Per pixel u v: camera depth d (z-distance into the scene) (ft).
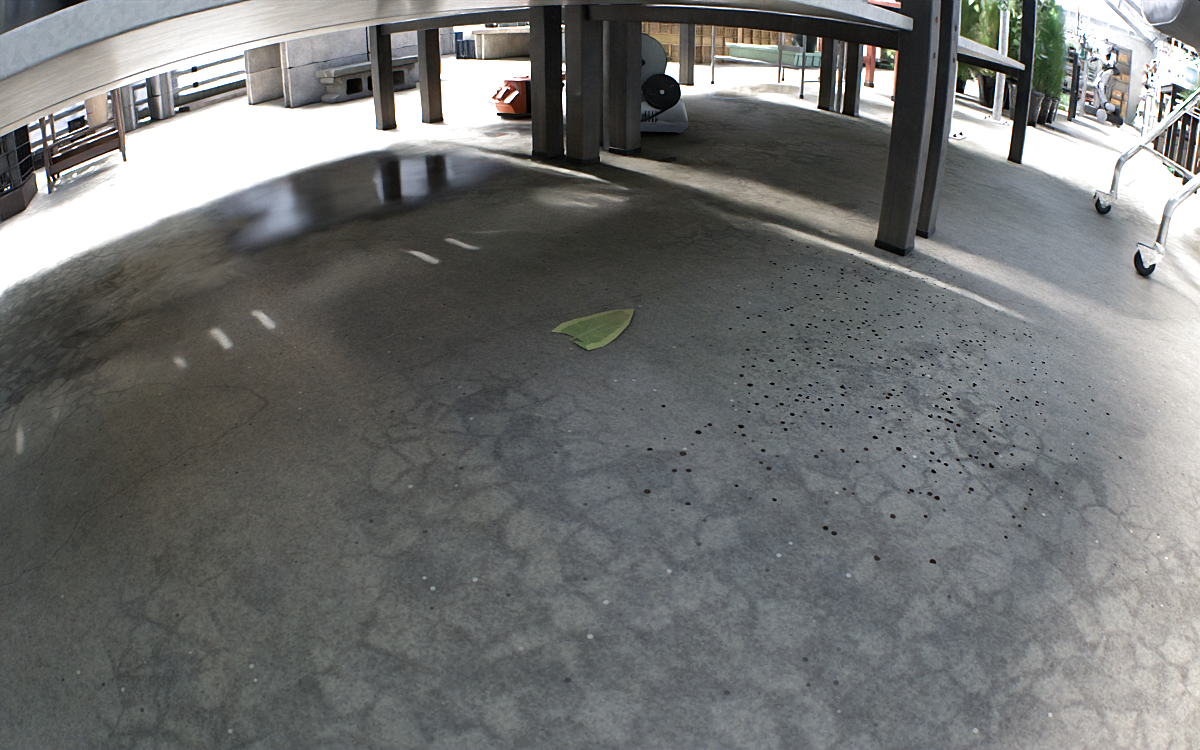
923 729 0.822
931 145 2.557
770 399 1.633
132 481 1.309
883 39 2.198
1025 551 1.126
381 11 1.765
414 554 1.187
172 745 0.749
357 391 1.669
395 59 7.770
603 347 1.858
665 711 0.905
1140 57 29.439
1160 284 2.597
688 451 1.459
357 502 1.305
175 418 1.547
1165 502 1.178
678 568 1.165
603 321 1.987
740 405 1.611
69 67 0.574
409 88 8.203
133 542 1.136
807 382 1.700
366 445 1.472
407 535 1.230
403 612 1.065
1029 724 0.778
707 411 1.591
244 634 0.981
